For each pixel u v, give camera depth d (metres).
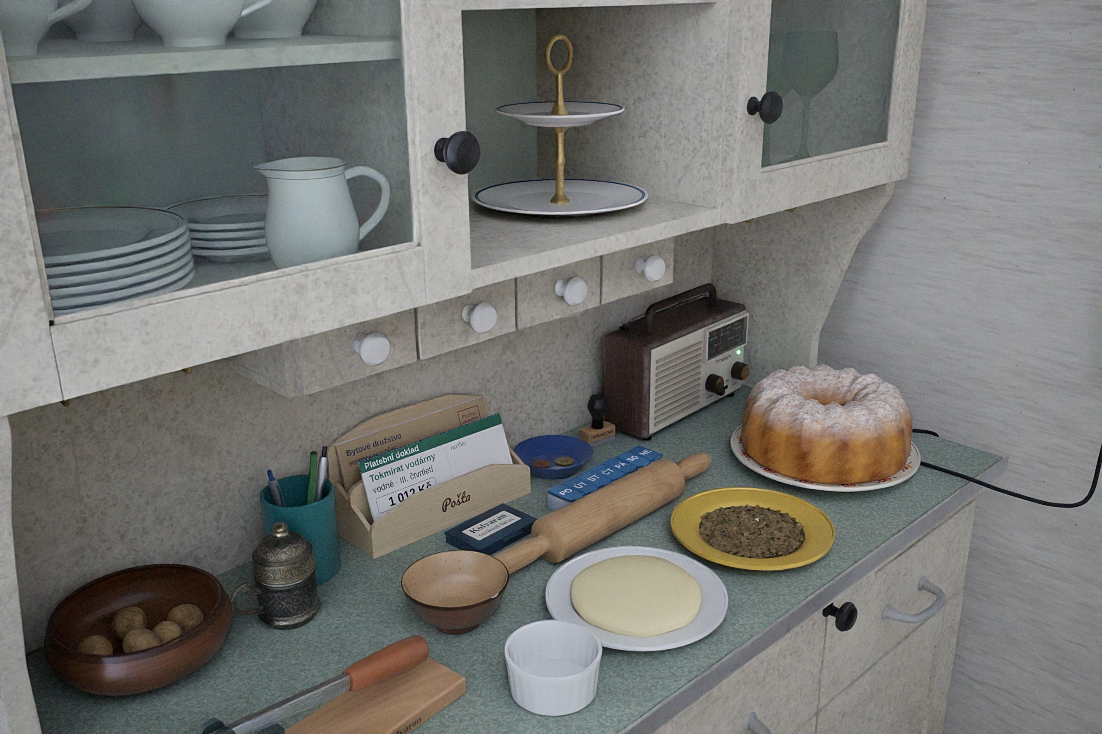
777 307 1.587
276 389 1.005
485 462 1.289
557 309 1.201
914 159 1.506
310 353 0.976
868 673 1.322
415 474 1.224
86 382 0.678
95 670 0.904
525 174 1.330
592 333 1.494
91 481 1.019
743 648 1.012
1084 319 1.390
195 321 0.722
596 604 1.032
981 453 1.423
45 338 0.653
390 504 1.200
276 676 0.978
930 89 1.462
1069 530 1.478
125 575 1.039
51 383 0.662
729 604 1.083
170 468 1.075
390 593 1.109
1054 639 1.537
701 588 1.083
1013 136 1.396
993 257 1.458
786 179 1.197
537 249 0.982
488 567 1.081
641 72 1.178
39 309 0.646
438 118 0.825
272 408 1.145
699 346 1.505
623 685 0.960
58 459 0.990
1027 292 1.436
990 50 1.390
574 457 1.410
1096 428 1.415
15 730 0.824
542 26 1.272
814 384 1.404
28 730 0.832
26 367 0.649
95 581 1.019
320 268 0.787
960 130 1.446
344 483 1.205
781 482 1.347
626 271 1.271
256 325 0.756
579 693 0.914
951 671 1.547
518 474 1.301
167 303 0.704
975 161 1.442
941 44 1.435
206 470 1.106
